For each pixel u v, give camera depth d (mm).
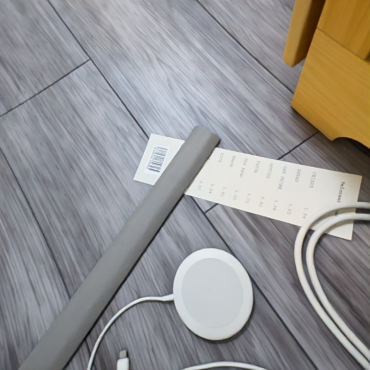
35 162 421
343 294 291
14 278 367
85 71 460
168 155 380
